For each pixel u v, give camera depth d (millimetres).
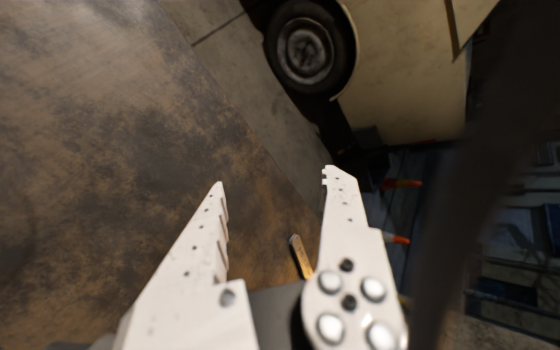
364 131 1432
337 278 51
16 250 105
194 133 169
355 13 977
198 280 64
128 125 138
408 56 1010
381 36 999
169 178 155
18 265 106
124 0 138
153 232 148
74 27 121
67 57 119
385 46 1021
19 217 106
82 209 122
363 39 1036
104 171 129
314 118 1794
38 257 110
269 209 224
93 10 127
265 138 1402
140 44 144
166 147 154
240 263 198
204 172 174
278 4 1506
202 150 173
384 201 2922
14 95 105
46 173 113
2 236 102
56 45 116
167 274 66
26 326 107
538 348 1416
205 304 52
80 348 58
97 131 127
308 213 272
